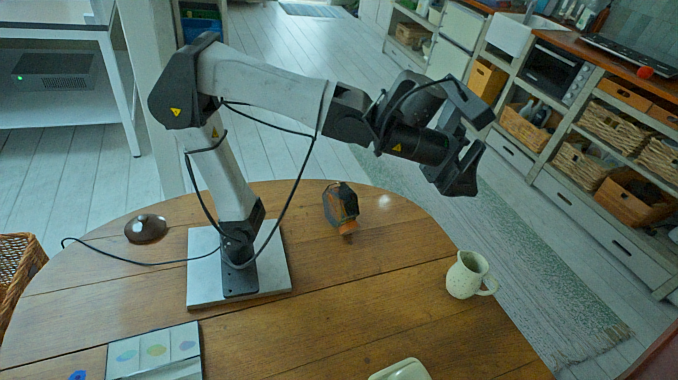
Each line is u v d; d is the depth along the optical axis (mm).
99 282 680
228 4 4615
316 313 702
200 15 3383
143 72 1214
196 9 3431
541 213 2298
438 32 3210
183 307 668
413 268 830
